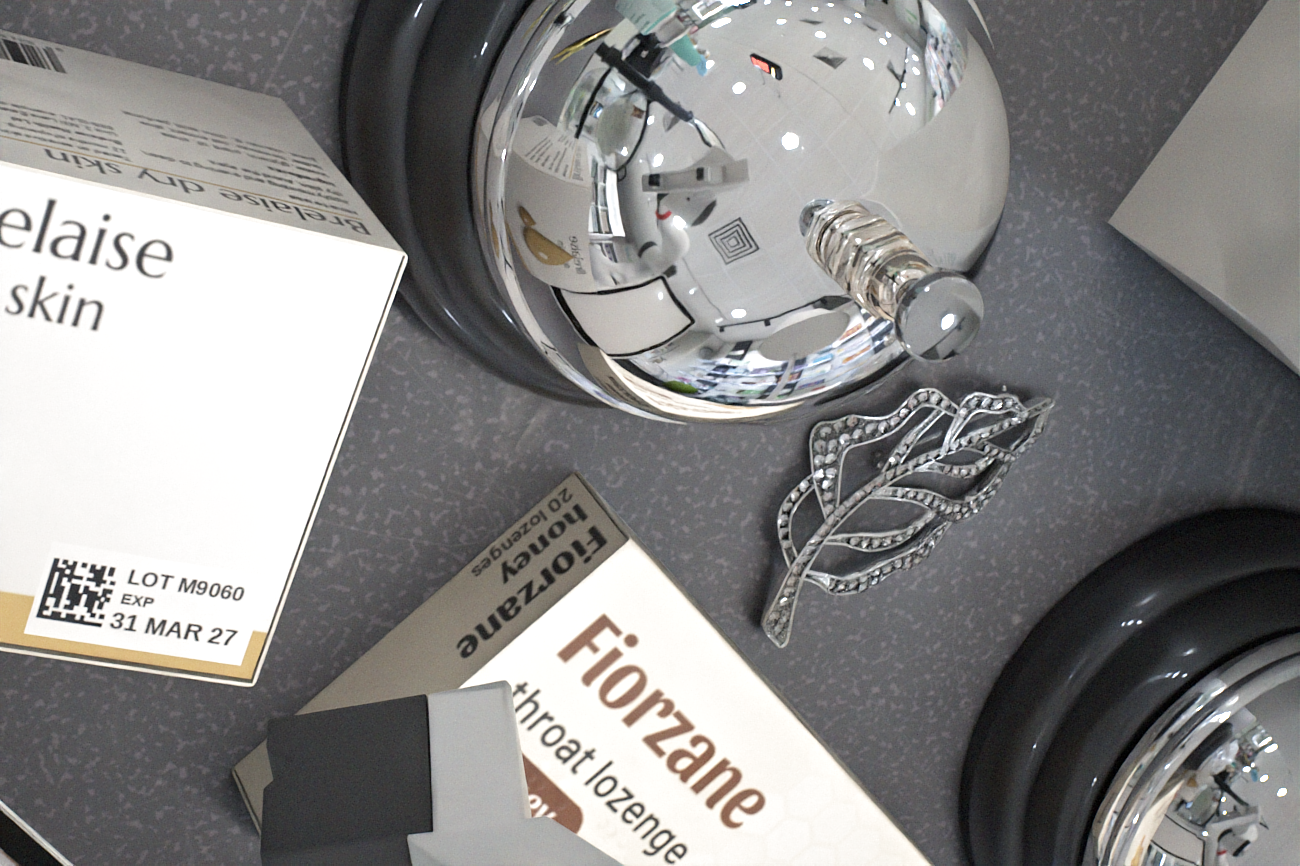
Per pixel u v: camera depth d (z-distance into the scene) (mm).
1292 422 439
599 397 336
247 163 304
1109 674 424
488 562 383
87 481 290
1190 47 395
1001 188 323
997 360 407
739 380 316
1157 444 429
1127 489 431
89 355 283
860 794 405
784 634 408
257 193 293
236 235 284
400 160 335
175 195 281
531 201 312
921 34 308
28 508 289
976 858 447
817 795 402
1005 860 439
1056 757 426
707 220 301
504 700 137
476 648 371
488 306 337
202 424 292
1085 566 435
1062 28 384
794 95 299
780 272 304
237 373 291
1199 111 399
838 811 405
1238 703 409
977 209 317
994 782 434
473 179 324
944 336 286
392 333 364
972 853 449
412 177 334
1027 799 432
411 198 337
